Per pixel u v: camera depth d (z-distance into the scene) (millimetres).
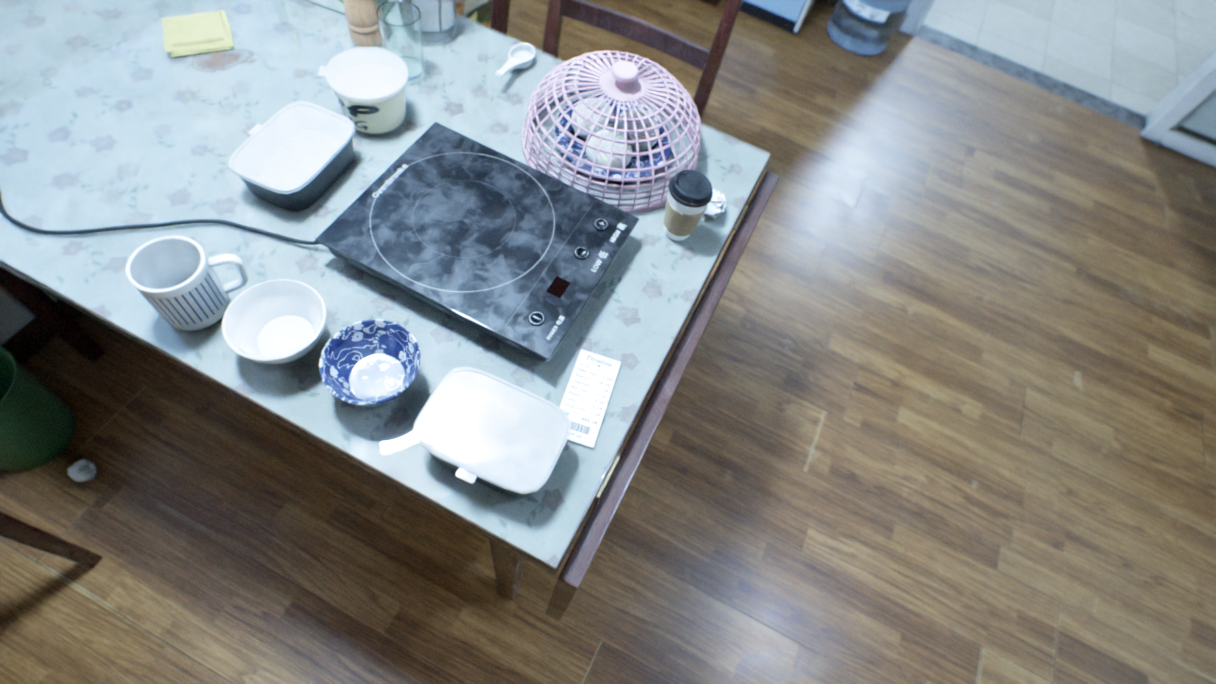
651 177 995
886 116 2488
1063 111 2680
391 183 942
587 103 1079
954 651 1490
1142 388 1976
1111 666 1525
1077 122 2654
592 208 974
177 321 801
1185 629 1599
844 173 2283
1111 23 3125
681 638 1418
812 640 1457
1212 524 1765
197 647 1279
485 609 1391
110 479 1415
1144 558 1682
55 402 1393
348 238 881
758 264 2007
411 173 957
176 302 768
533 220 945
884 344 1918
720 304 1905
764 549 1548
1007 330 2017
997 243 2213
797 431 1725
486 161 991
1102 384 1961
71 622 1270
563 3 1483
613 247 941
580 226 952
